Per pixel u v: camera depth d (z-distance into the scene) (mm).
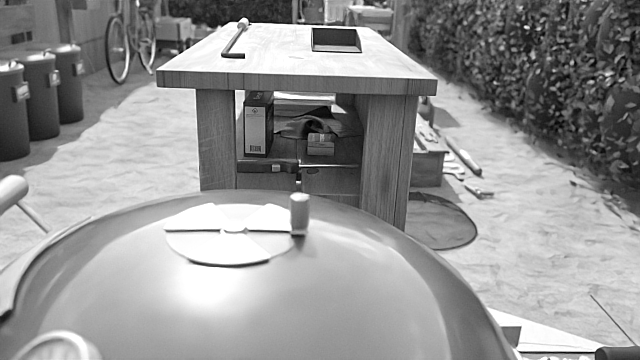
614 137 3034
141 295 390
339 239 482
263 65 860
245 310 379
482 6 5492
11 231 2473
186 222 482
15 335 380
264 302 387
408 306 424
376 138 880
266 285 404
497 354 447
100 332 367
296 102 1500
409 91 813
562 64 3905
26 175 3136
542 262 2385
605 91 3270
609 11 3124
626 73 3025
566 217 2865
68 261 452
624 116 2852
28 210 530
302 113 1470
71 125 4174
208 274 410
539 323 1953
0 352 374
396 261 479
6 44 4394
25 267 457
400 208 928
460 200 3037
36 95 3637
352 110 1568
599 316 2010
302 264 433
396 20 5291
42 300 408
